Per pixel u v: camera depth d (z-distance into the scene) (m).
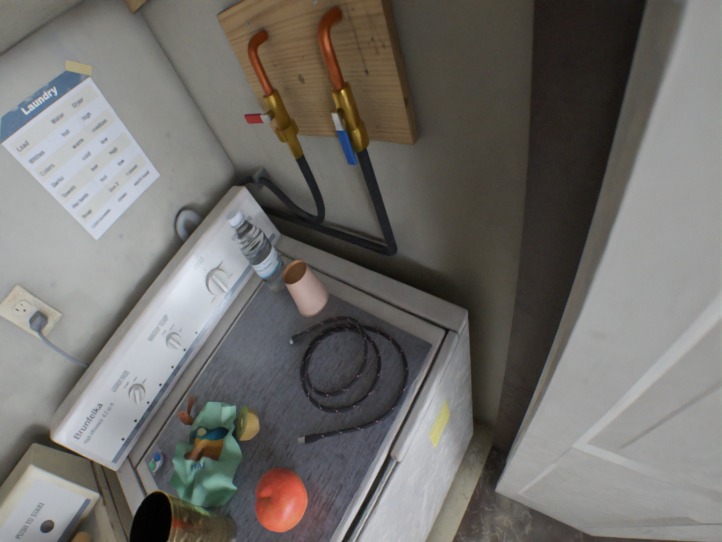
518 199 0.406
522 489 0.797
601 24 0.181
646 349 0.181
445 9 0.289
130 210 0.699
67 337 0.636
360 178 0.589
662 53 0.087
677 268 0.131
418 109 0.402
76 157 0.576
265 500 0.410
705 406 0.192
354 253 0.836
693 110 0.088
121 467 0.607
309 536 0.429
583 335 0.206
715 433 0.207
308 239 0.957
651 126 0.099
